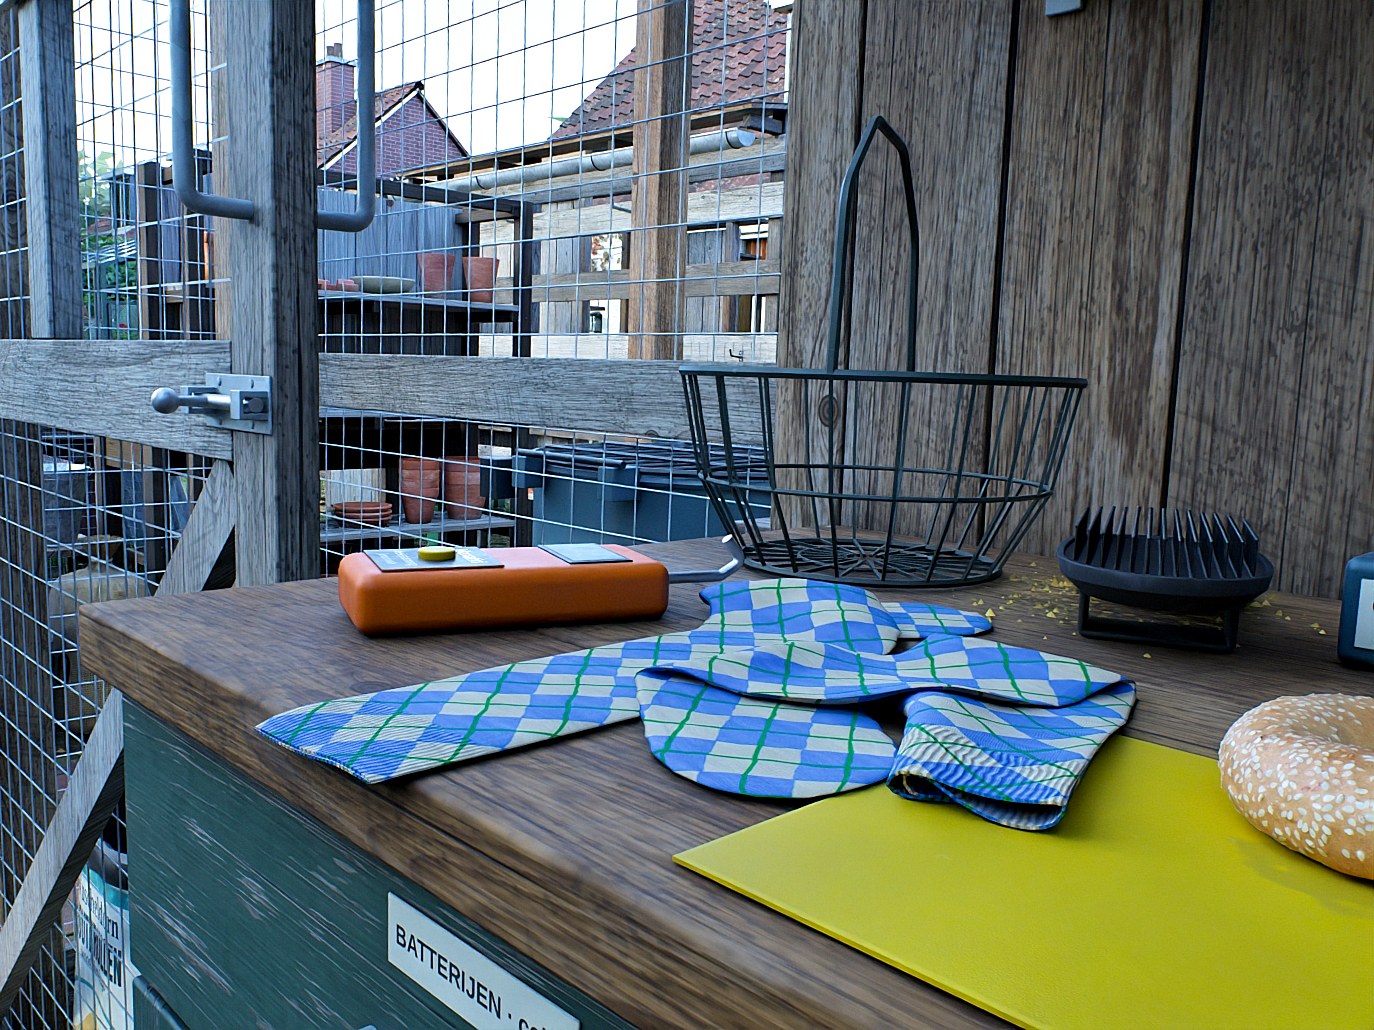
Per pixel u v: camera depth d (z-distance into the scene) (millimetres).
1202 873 250
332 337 3572
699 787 299
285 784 352
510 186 5726
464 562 470
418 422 3846
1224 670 445
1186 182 664
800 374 550
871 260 828
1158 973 207
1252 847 266
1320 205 614
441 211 3789
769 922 226
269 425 700
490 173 5370
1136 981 204
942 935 218
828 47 843
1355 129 600
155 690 430
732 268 4668
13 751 1501
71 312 1031
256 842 404
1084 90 705
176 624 462
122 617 471
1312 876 251
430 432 3900
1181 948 216
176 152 667
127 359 879
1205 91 653
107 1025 1319
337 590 541
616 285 5195
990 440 769
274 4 669
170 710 420
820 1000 200
